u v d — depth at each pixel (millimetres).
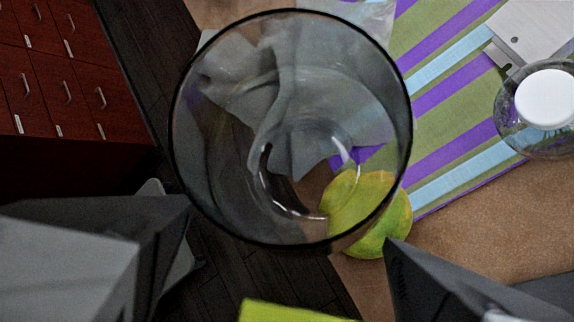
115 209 99
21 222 72
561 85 201
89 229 80
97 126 1635
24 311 56
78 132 1547
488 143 341
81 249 69
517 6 287
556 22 274
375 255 348
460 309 90
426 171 369
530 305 98
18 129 1370
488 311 86
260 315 51
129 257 70
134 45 2075
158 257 95
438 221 366
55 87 1602
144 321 98
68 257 67
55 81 1621
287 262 1517
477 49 348
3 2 1682
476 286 104
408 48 382
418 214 373
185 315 1816
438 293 100
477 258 347
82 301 60
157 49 1971
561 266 314
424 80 373
